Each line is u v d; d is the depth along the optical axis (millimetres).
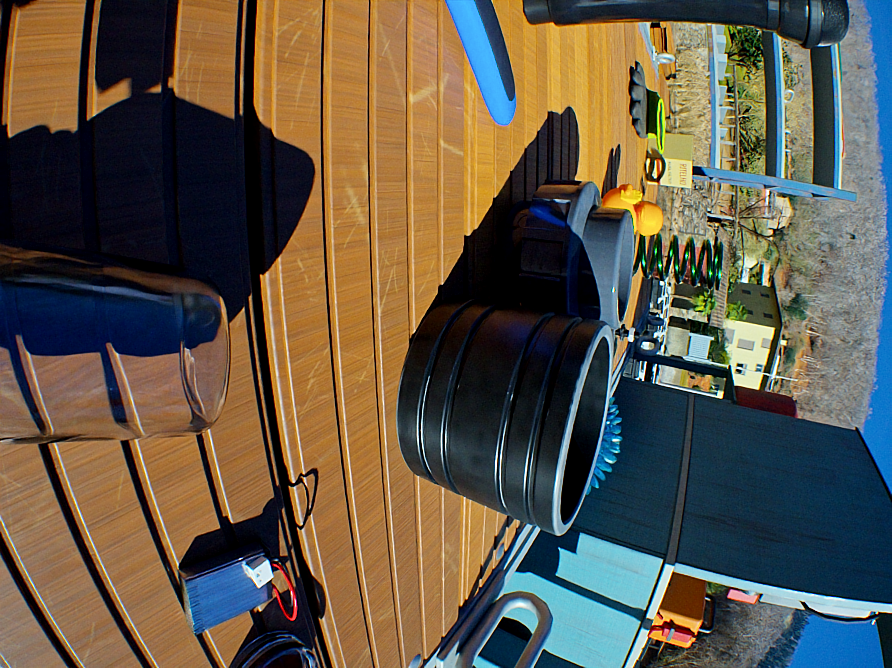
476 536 329
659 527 705
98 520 89
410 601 252
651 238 1216
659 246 738
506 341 194
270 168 135
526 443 171
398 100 183
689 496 774
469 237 258
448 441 197
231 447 133
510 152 290
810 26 158
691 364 1486
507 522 394
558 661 568
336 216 163
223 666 130
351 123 161
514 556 442
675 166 921
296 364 155
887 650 353
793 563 529
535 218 260
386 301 196
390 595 231
